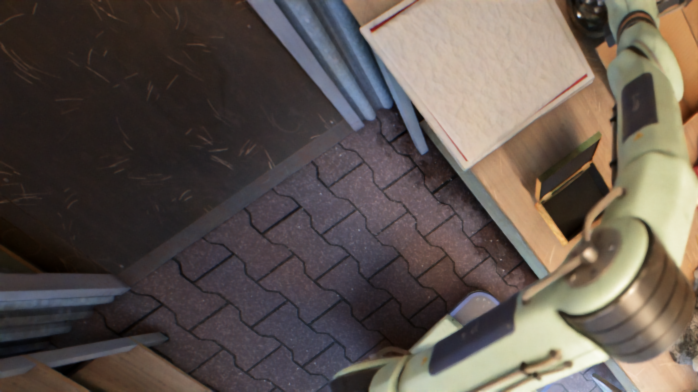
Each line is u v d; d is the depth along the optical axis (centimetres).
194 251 124.2
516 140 76.2
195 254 124.5
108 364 114.0
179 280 124.7
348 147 131.5
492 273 160.5
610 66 45.3
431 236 148.3
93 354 102.3
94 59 105.5
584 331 29.7
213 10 111.2
